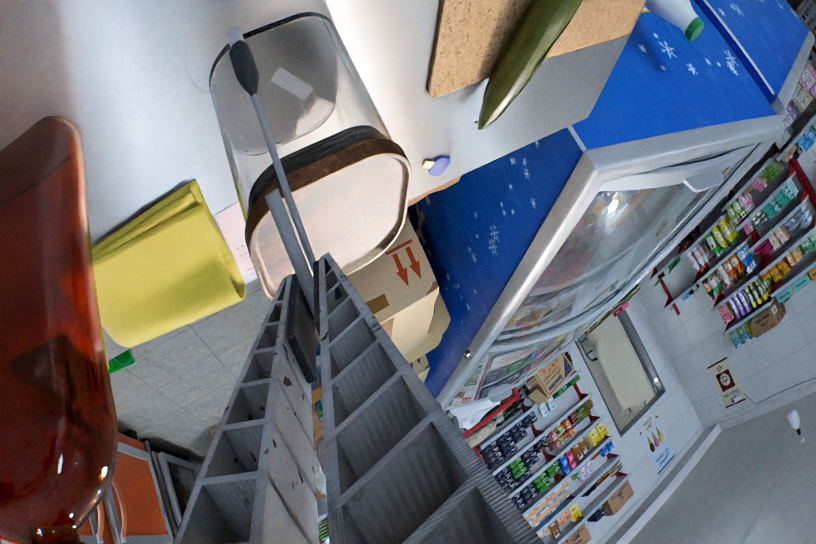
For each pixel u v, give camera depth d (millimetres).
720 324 5007
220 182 315
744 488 3584
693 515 4030
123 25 183
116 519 1626
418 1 289
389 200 258
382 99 349
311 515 56
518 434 5116
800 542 2210
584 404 5449
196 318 379
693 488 4598
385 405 52
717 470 4459
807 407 3659
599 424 5280
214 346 2152
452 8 304
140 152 249
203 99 251
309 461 65
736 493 3644
